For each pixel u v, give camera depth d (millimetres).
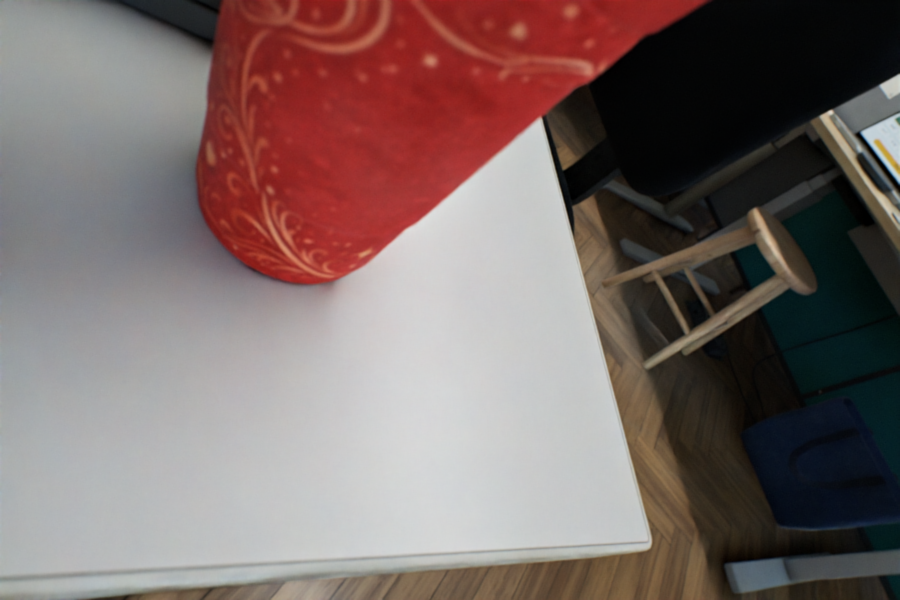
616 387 1464
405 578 835
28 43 117
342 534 106
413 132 79
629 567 1150
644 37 745
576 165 932
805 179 2142
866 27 519
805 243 2079
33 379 88
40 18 122
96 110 119
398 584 823
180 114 133
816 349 1952
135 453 91
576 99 2427
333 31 68
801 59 550
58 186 106
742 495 1594
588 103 2502
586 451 164
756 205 2291
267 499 101
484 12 61
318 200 95
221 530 93
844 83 518
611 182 2091
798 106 539
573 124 2251
